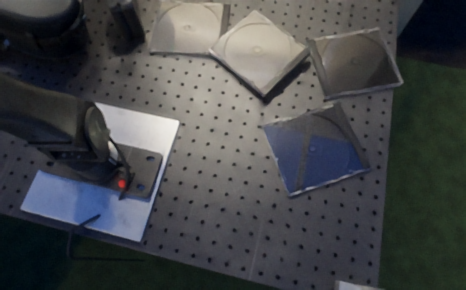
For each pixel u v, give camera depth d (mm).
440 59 1461
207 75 590
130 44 620
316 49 594
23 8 487
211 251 479
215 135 547
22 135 345
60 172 509
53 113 331
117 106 572
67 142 373
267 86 552
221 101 570
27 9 489
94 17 647
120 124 548
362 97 566
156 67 599
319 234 495
